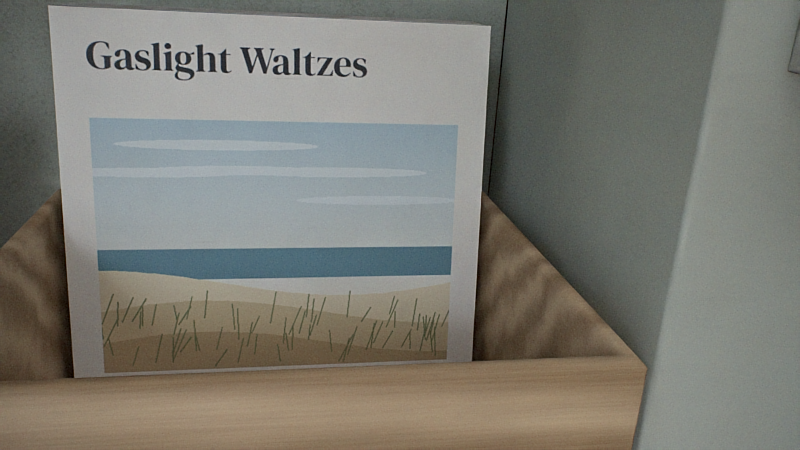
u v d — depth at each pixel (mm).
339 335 569
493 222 570
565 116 556
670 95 408
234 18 504
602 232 494
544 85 599
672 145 407
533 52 624
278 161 531
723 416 448
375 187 548
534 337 481
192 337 548
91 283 526
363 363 578
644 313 439
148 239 526
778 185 397
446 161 554
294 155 532
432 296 576
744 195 396
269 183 533
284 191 537
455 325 585
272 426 331
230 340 554
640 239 443
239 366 560
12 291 443
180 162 519
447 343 587
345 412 335
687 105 392
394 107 538
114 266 526
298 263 550
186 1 645
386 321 574
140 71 501
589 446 367
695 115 384
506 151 698
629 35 455
